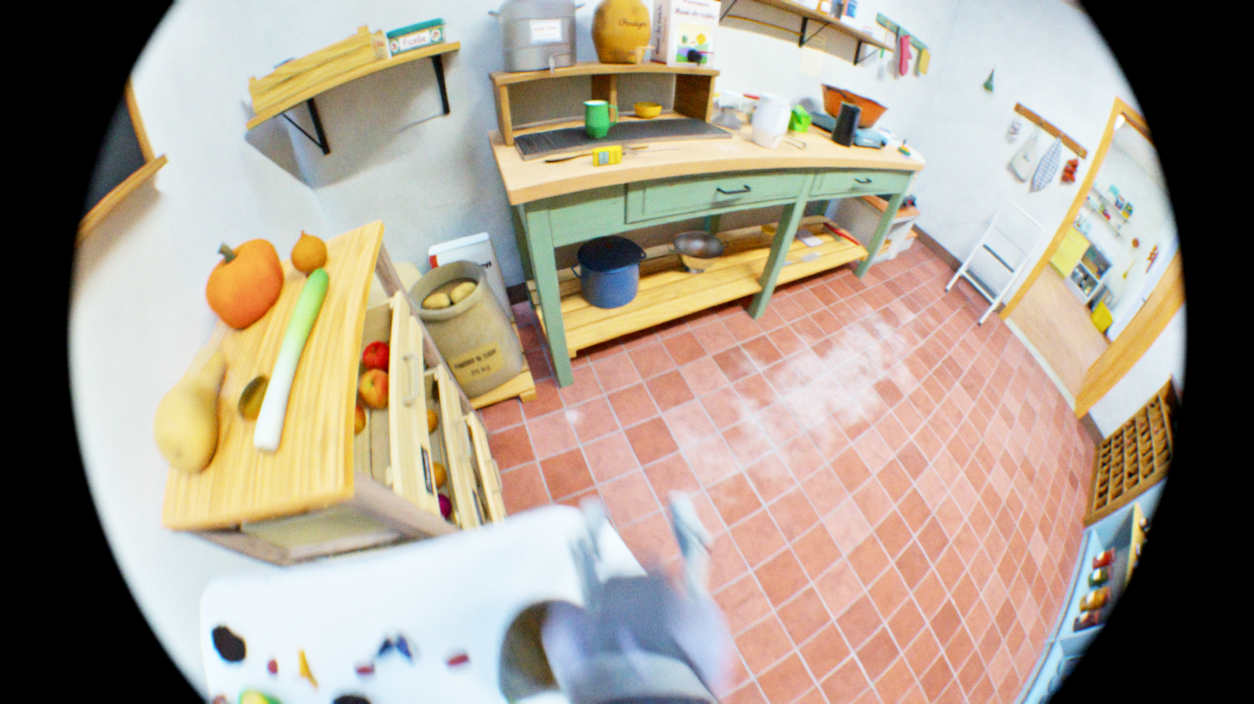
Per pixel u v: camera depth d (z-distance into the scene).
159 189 0.187
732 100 1.326
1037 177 1.125
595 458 1.177
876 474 1.100
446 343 1.008
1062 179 0.938
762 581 0.880
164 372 0.211
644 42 0.823
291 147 0.684
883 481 1.076
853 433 1.231
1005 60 0.965
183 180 0.249
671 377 1.417
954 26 1.186
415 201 1.100
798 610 0.799
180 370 0.251
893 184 1.361
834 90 1.101
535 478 1.114
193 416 0.180
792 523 1.006
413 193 1.075
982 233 1.790
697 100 1.087
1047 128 0.906
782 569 0.901
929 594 0.732
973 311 1.813
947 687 0.438
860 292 1.850
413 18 0.648
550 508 1.046
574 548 0.143
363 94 0.740
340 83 0.504
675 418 1.292
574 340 1.287
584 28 0.903
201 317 0.323
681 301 1.443
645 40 0.819
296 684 0.107
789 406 1.326
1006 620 0.517
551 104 1.075
